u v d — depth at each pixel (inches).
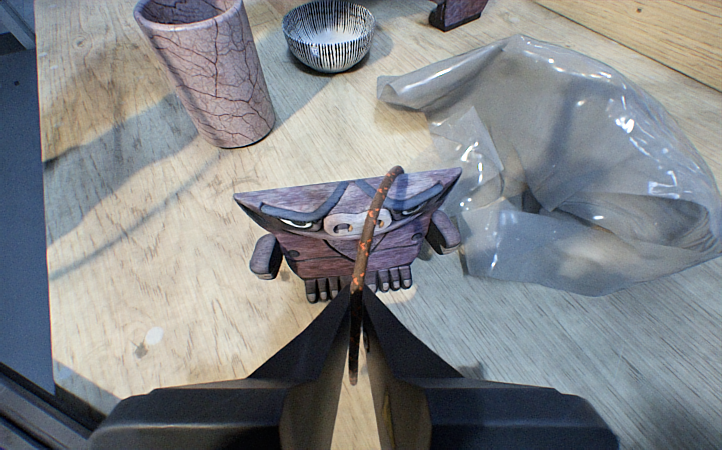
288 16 13.46
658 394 6.93
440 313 7.91
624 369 7.21
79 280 8.36
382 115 12.30
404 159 10.95
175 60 8.29
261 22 16.56
